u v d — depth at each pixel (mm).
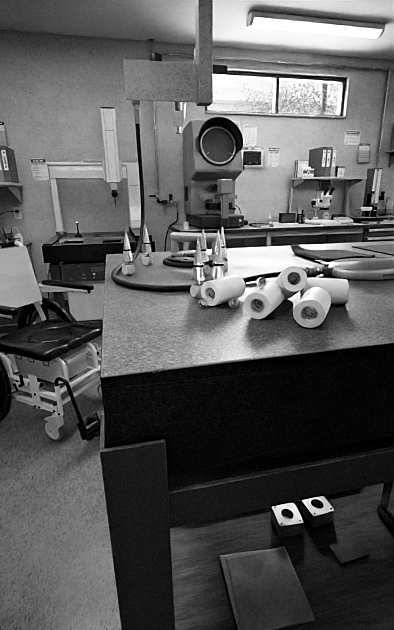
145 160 3644
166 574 490
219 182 3118
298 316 519
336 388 469
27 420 1960
